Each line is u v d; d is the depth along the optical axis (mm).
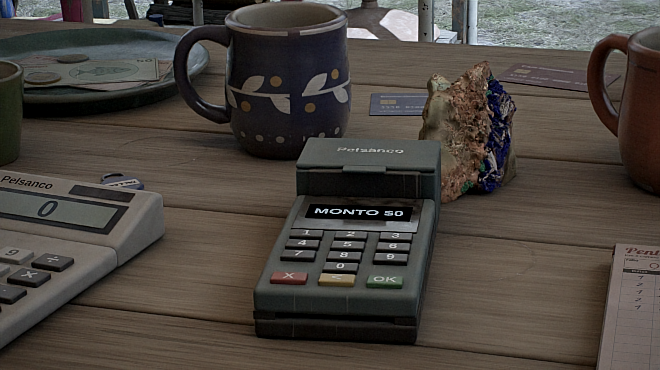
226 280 725
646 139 811
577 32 4776
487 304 691
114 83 1047
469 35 3172
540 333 660
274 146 891
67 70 1081
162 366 636
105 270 723
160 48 1141
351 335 653
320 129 890
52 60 1113
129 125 980
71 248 731
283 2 931
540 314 679
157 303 700
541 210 809
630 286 677
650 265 700
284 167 888
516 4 5227
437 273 728
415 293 646
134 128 970
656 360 604
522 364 631
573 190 839
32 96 984
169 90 1028
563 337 656
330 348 650
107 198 765
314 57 875
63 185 782
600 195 830
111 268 729
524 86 1049
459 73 1086
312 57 874
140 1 5400
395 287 649
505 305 690
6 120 889
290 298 650
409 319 647
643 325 637
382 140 799
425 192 760
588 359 635
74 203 766
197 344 656
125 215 751
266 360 640
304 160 769
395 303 644
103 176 874
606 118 874
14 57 1130
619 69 1087
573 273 724
